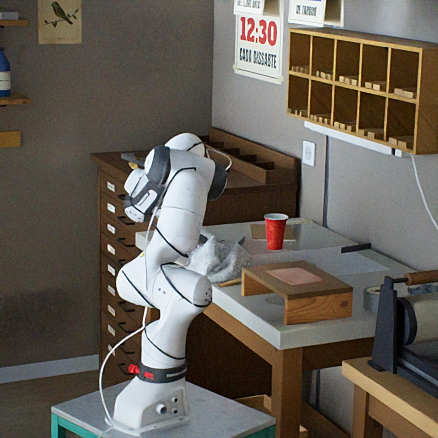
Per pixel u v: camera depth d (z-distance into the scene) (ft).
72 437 13.854
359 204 12.330
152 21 15.194
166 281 8.844
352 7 12.132
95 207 15.480
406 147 10.434
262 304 10.110
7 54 14.490
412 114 10.829
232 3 14.946
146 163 9.385
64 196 15.257
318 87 12.105
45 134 14.945
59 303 15.593
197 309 8.817
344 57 11.558
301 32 12.150
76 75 14.932
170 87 15.524
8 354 15.458
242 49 14.762
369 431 9.458
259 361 13.897
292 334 9.444
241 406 9.452
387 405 8.893
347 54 11.565
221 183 9.412
